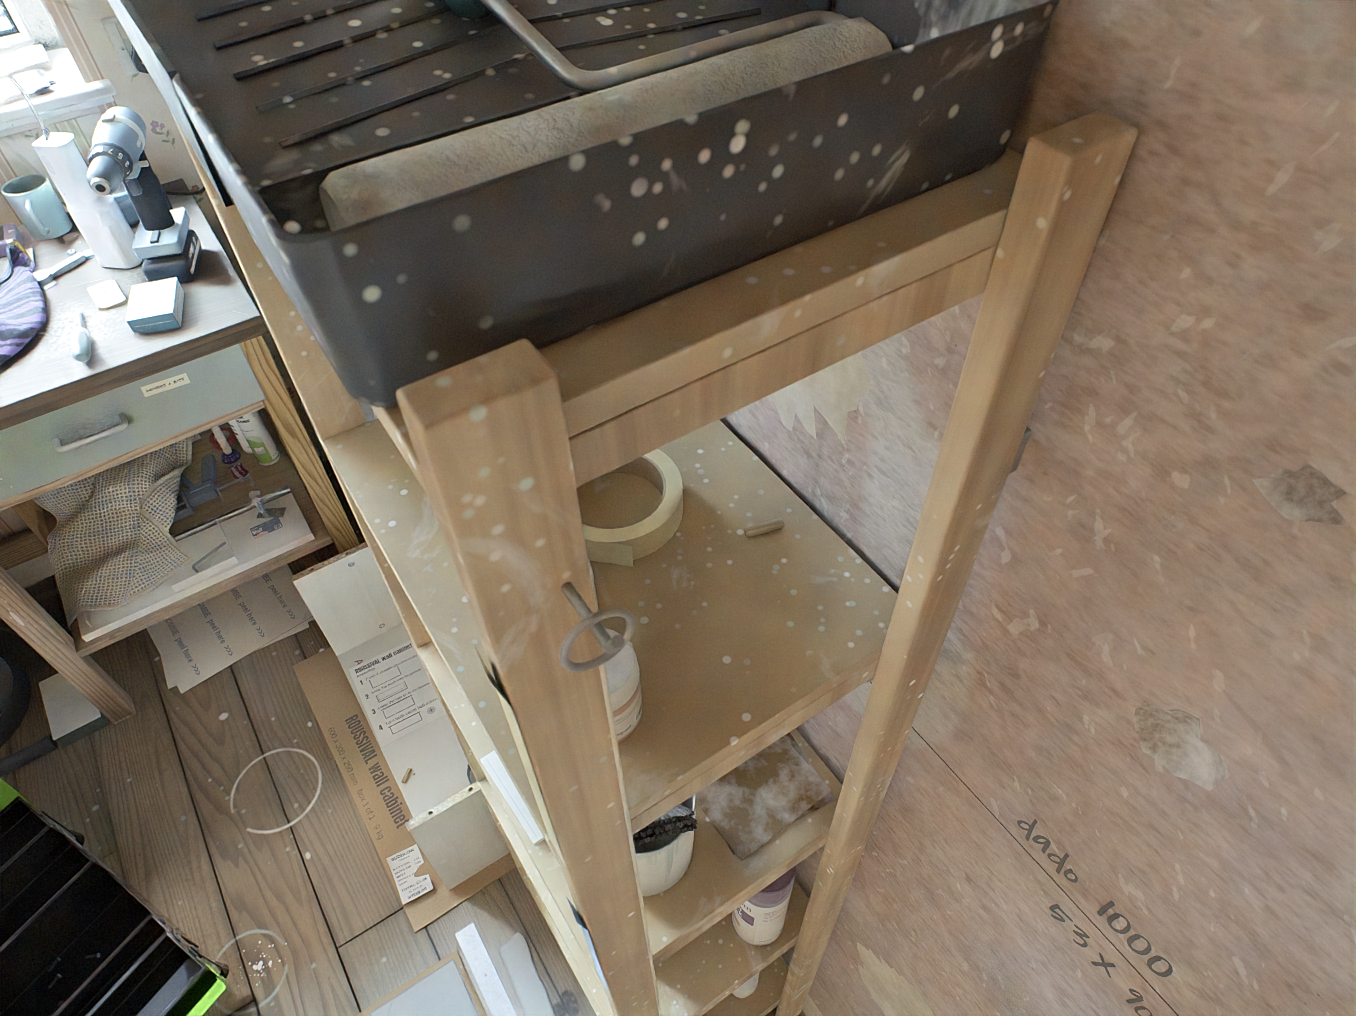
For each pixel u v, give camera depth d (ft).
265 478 6.363
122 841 5.416
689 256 0.968
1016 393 1.333
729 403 1.055
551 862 2.655
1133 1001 1.961
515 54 1.268
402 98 1.176
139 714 5.995
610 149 0.813
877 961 3.354
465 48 1.270
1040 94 1.185
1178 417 1.223
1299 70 0.916
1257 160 0.990
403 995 4.816
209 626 6.440
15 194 4.902
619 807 1.477
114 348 4.444
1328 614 1.158
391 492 2.242
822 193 1.022
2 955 4.552
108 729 5.923
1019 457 1.510
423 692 5.999
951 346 1.547
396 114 1.166
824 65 1.114
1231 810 1.459
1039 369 1.326
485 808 4.798
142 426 4.723
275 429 6.902
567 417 0.913
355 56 1.241
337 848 5.373
